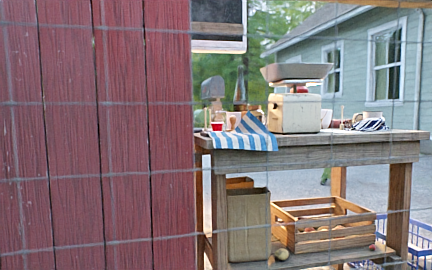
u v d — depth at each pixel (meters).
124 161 0.955
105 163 0.943
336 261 1.301
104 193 0.951
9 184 0.889
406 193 1.329
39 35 0.872
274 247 1.430
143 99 0.950
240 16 1.613
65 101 0.902
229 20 1.602
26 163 0.894
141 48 0.935
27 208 0.906
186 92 0.978
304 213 1.670
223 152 1.104
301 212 1.665
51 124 0.900
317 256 1.334
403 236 1.348
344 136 1.188
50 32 0.876
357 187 3.761
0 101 0.864
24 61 0.868
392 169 1.383
